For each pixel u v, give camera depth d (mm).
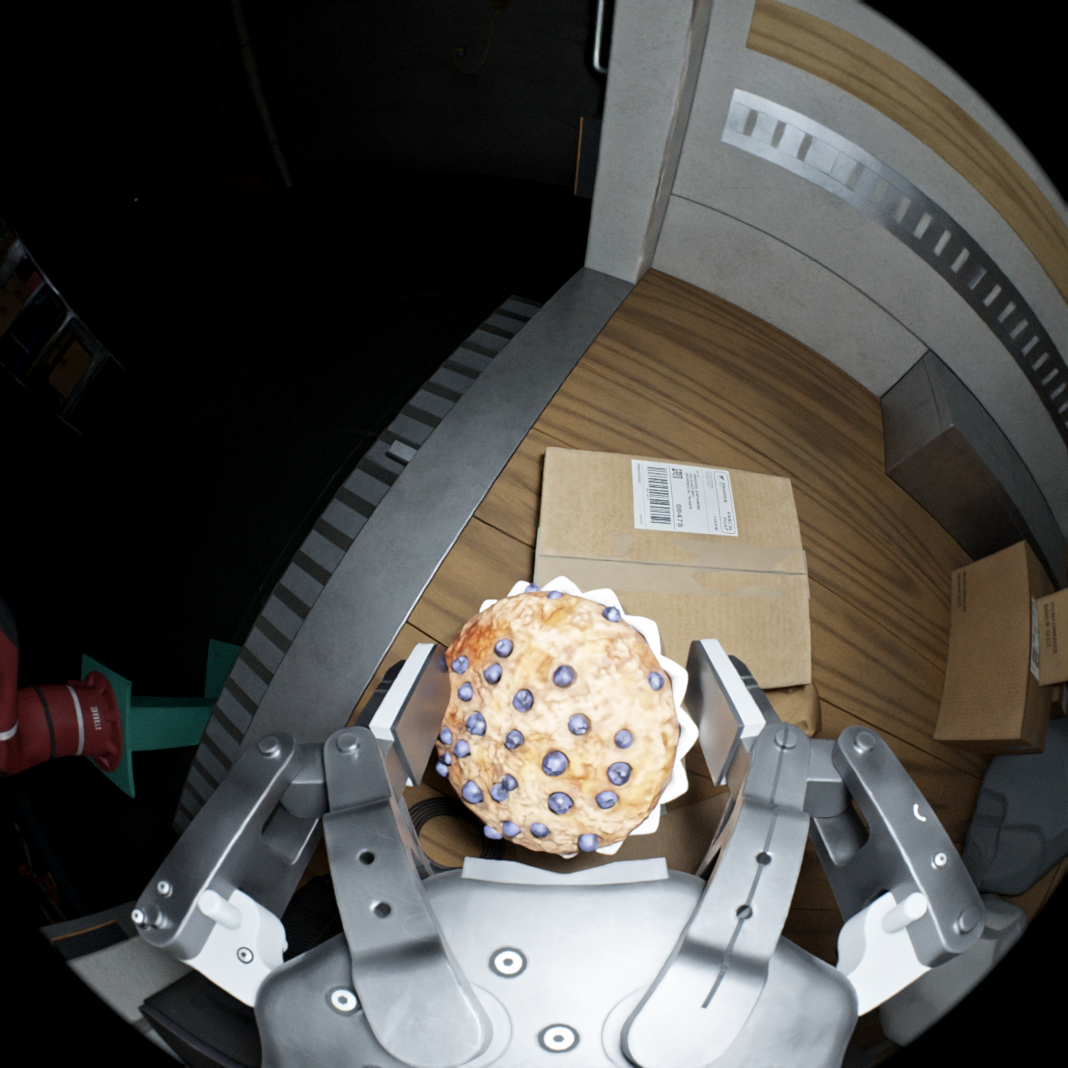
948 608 445
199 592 983
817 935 255
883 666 418
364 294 1464
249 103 1246
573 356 591
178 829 439
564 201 1845
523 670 99
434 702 96
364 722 77
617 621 102
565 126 1484
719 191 461
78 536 1034
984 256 169
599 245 630
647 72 248
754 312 663
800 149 289
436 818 365
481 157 1908
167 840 641
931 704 386
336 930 202
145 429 1238
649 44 192
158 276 2001
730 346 621
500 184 1969
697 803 367
